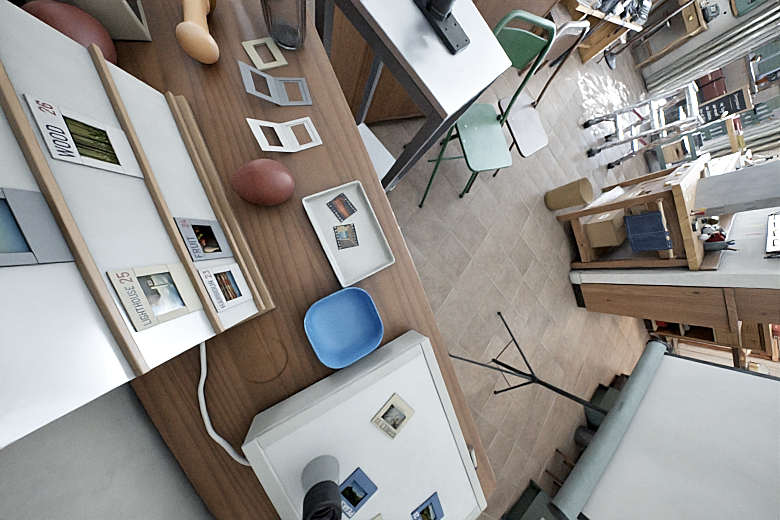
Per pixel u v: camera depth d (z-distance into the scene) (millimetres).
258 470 194
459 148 1471
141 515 171
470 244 1449
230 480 229
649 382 755
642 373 783
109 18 191
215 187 233
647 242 1344
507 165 984
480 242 1487
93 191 128
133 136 158
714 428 563
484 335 1456
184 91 234
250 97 261
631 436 640
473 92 383
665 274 1322
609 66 2729
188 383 221
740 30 2412
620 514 501
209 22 246
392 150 1262
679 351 3205
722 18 2535
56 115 120
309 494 183
